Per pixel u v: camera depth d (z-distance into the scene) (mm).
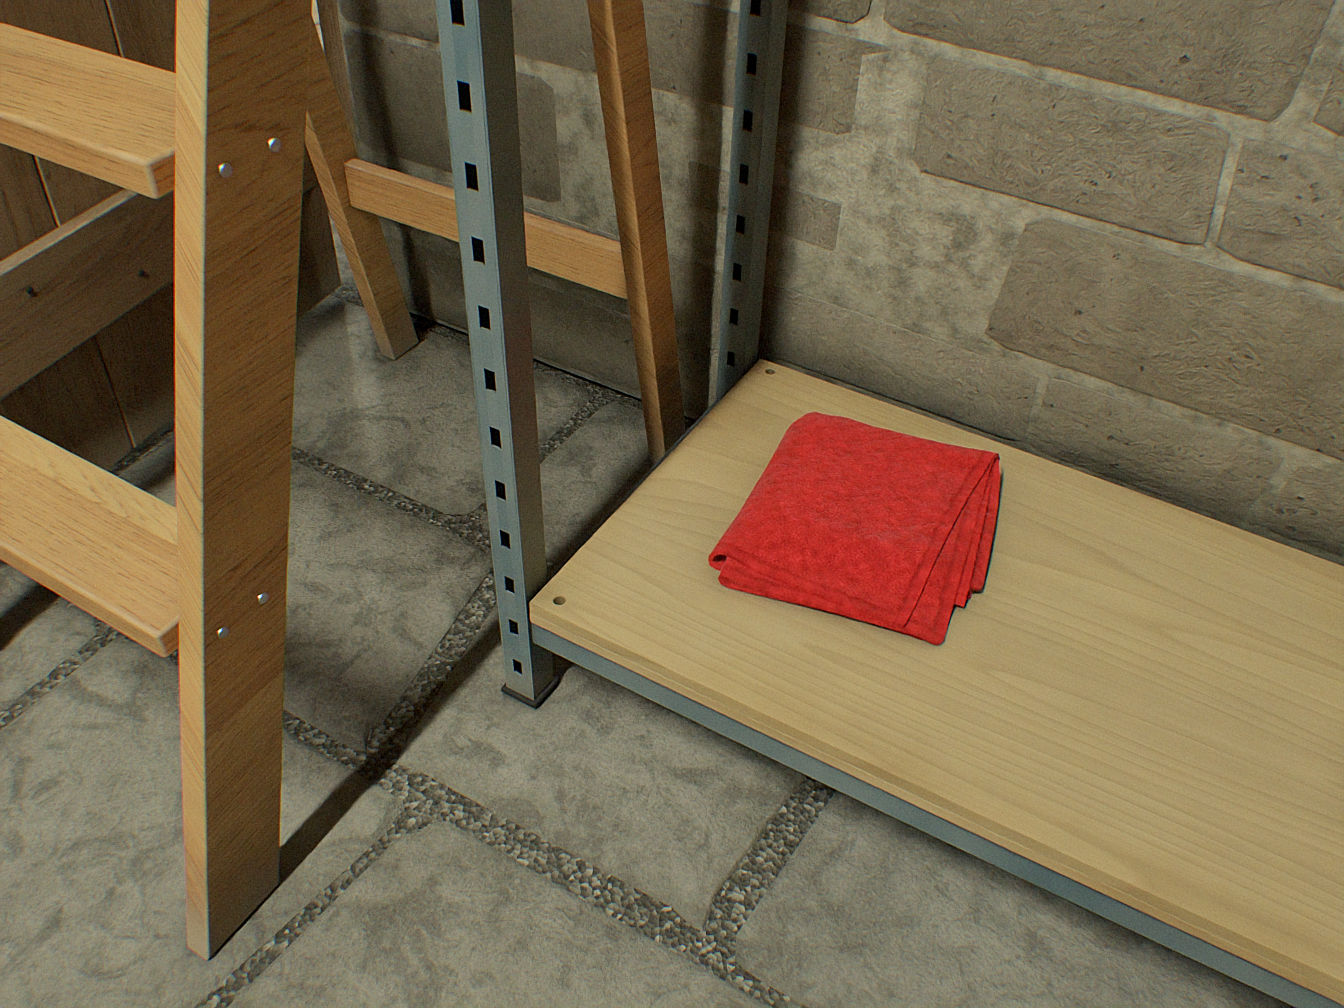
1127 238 948
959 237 1027
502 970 841
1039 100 918
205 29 554
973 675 886
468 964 843
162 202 1158
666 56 1072
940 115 968
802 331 1174
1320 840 782
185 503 676
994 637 915
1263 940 726
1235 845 778
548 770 974
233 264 624
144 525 778
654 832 932
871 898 892
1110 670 892
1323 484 979
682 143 1121
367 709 1014
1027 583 960
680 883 899
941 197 1014
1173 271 941
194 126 577
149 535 771
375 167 1194
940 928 874
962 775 817
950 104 958
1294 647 913
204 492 667
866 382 1170
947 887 899
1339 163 831
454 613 1103
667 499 1026
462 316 1427
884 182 1034
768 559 948
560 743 994
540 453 1287
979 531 973
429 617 1096
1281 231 879
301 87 620
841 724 848
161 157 585
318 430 1300
